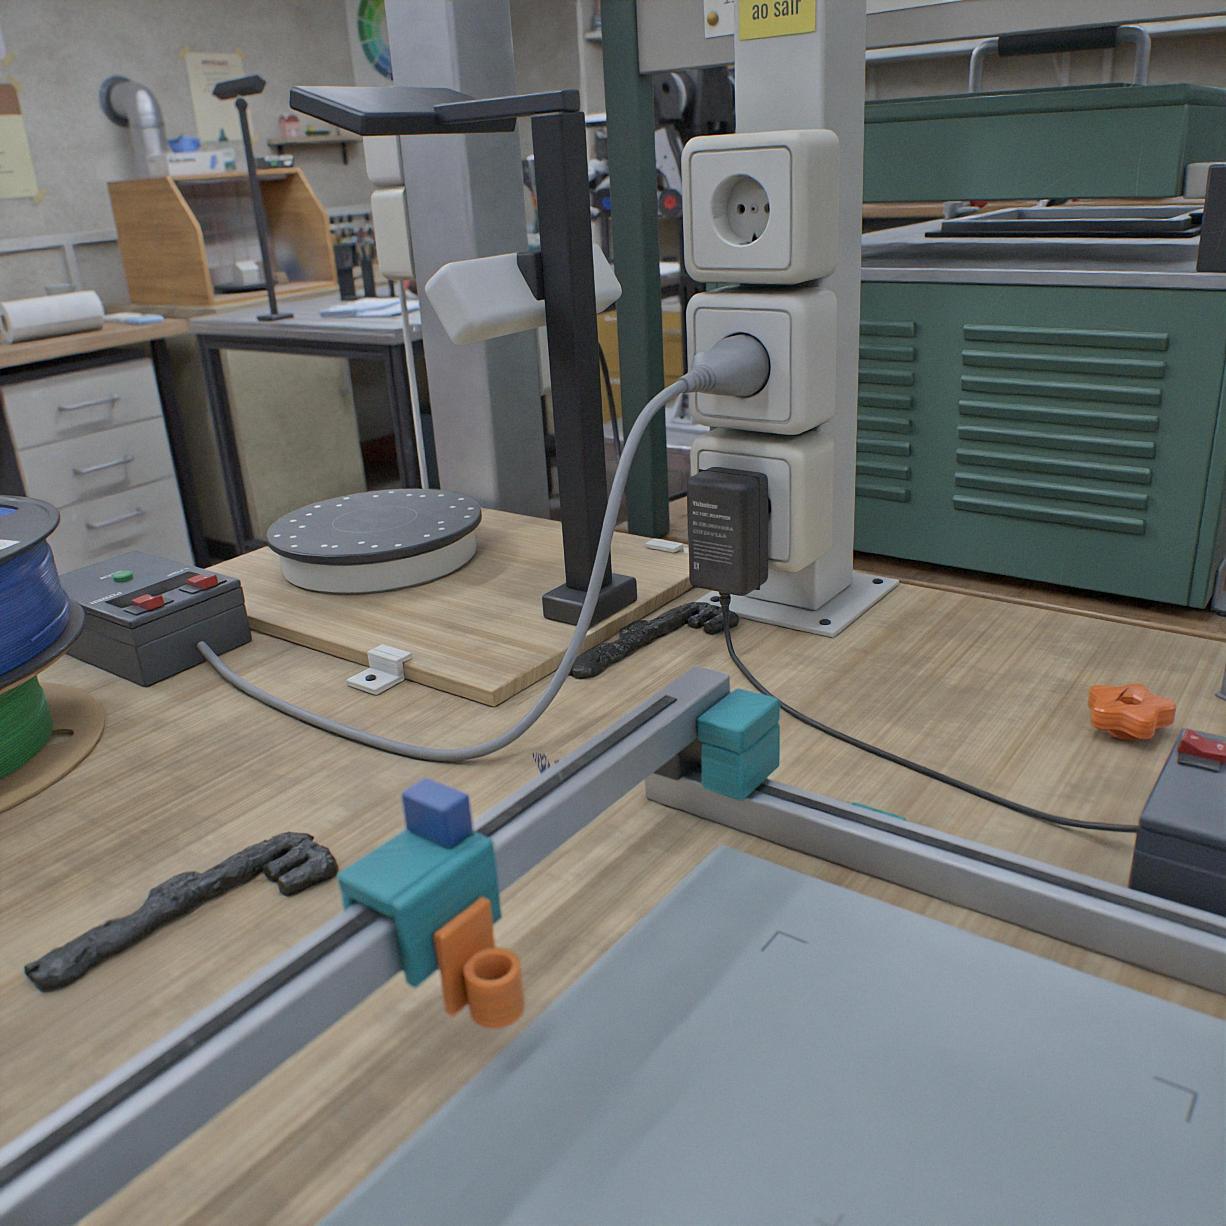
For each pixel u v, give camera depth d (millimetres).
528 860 400
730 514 661
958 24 755
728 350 643
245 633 761
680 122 2238
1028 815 516
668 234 4157
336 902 485
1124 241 984
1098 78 3126
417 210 981
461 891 362
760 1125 337
